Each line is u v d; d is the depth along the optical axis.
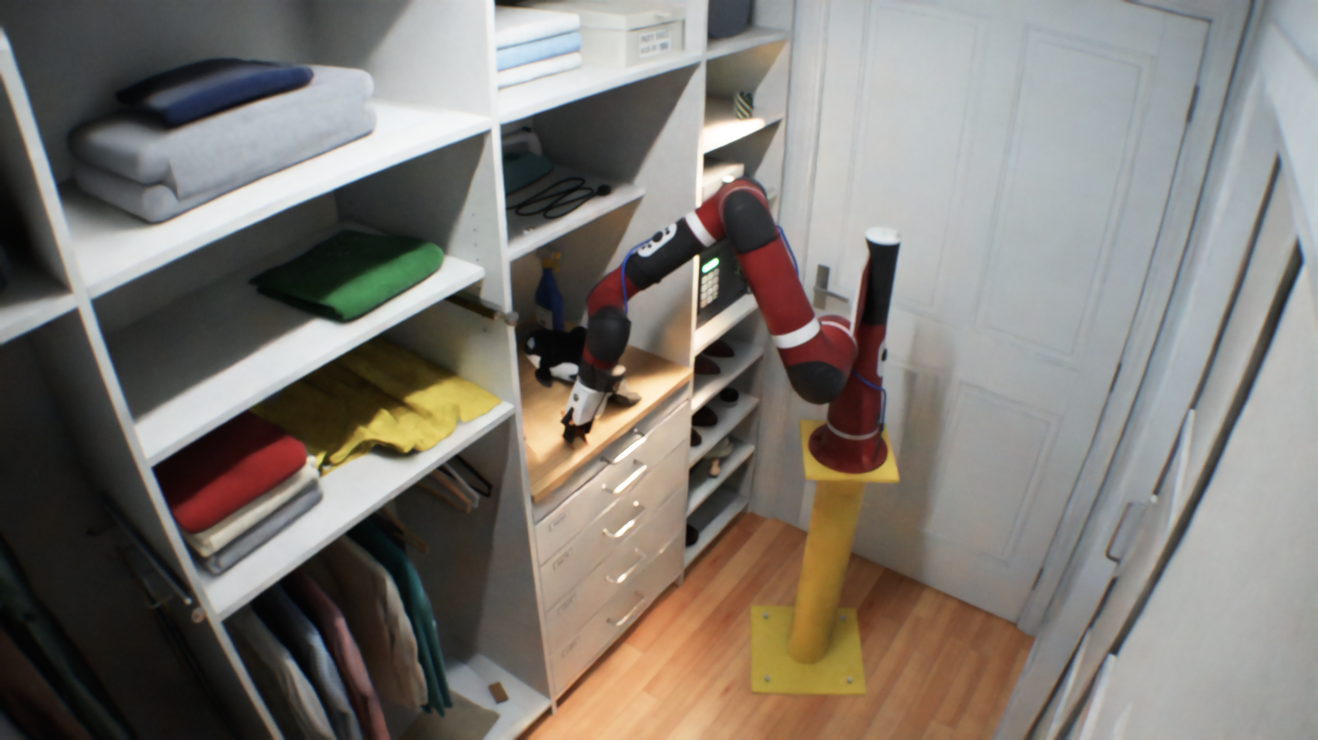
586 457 2.061
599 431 2.135
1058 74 1.855
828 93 2.260
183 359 1.338
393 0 1.427
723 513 3.081
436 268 1.580
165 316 1.466
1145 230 1.896
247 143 1.122
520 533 2.009
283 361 1.337
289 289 1.470
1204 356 1.386
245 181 1.160
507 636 2.337
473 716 2.298
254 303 1.505
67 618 1.522
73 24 1.176
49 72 1.173
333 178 1.191
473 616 2.410
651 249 1.915
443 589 2.446
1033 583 2.597
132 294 1.469
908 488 2.739
